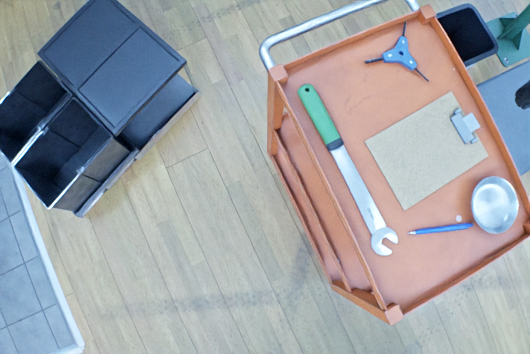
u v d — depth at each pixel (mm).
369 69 863
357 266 1146
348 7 882
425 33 873
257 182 1685
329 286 1629
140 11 1792
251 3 1787
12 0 1824
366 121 849
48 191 1512
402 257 813
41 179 1555
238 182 1686
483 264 793
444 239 815
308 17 1774
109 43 1431
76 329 1616
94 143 1700
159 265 1649
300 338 1604
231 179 1688
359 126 848
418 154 835
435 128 842
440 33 859
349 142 844
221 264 1646
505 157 825
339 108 853
